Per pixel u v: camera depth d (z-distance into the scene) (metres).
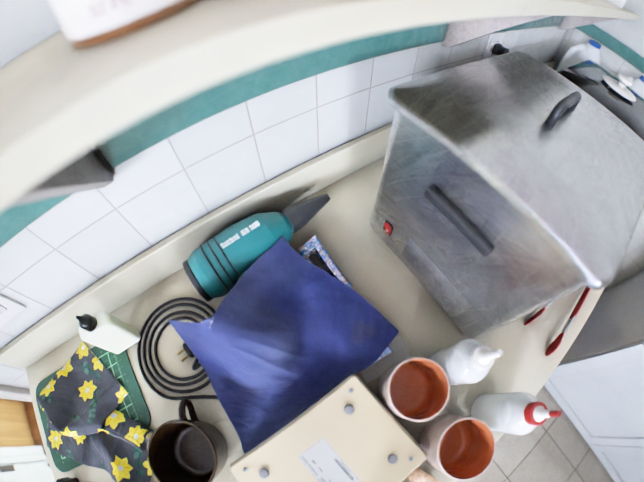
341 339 0.384
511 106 0.264
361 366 0.357
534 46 0.645
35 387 0.351
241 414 0.361
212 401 0.371
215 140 0.352
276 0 0.114
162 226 0.400
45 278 0.309
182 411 0.321
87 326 0.302
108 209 0.317
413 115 0.262
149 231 0.390
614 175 0.219
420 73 0.482
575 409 0.893
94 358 0.386
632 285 0.826
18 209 0.219
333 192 0.558
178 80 0.095
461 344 0.316
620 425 0.675
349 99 0.438
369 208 0.538
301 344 0.393
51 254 0.294
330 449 0.293
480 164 0.227
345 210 0.536
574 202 0.199
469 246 0.302
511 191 0.212
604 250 0.178
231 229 0.418
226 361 0.345
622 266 0.912
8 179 0.072
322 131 0.461
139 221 0.365
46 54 0.117
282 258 0.435
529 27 0.535
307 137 0.452
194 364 0.391
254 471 0.278
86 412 0.323
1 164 0.067
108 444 0.314
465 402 0.365
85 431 0.307
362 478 0.275
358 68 0.395
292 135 0.429
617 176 0.219
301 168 0.483
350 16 0.115
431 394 0.361
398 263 0.481
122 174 0.298
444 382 0.322
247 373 0.346
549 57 0.768
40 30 0.139
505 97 0.273
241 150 0.392
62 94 0.080
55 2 0.080
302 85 0.365
